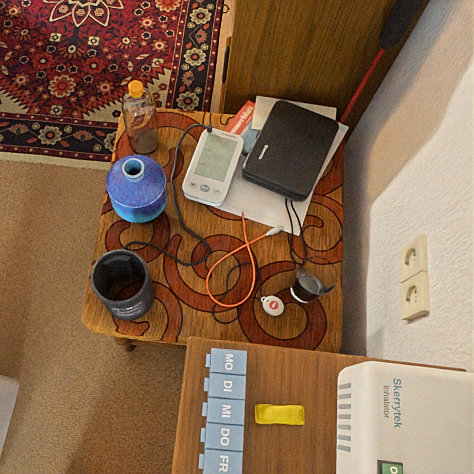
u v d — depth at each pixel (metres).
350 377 0.469
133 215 0.857
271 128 0.962
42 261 1.435
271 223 0.938
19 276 1.421
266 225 0.937
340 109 1.052
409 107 0.809
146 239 0.931
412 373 0.434
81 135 1.573
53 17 1.740
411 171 0.771
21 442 1.268
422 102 0.759
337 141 0.993
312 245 0.922
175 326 0.874
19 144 1.565
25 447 1.264
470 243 0.575
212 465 0.473
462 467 0.406
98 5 1.756
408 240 0.752
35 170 1.538
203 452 0.502
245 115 1.017
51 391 1.310
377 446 0.413
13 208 1.494
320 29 0.849
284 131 0.960
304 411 0.514
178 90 1.627
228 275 0.901
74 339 1.356
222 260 0.915
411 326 0.708
